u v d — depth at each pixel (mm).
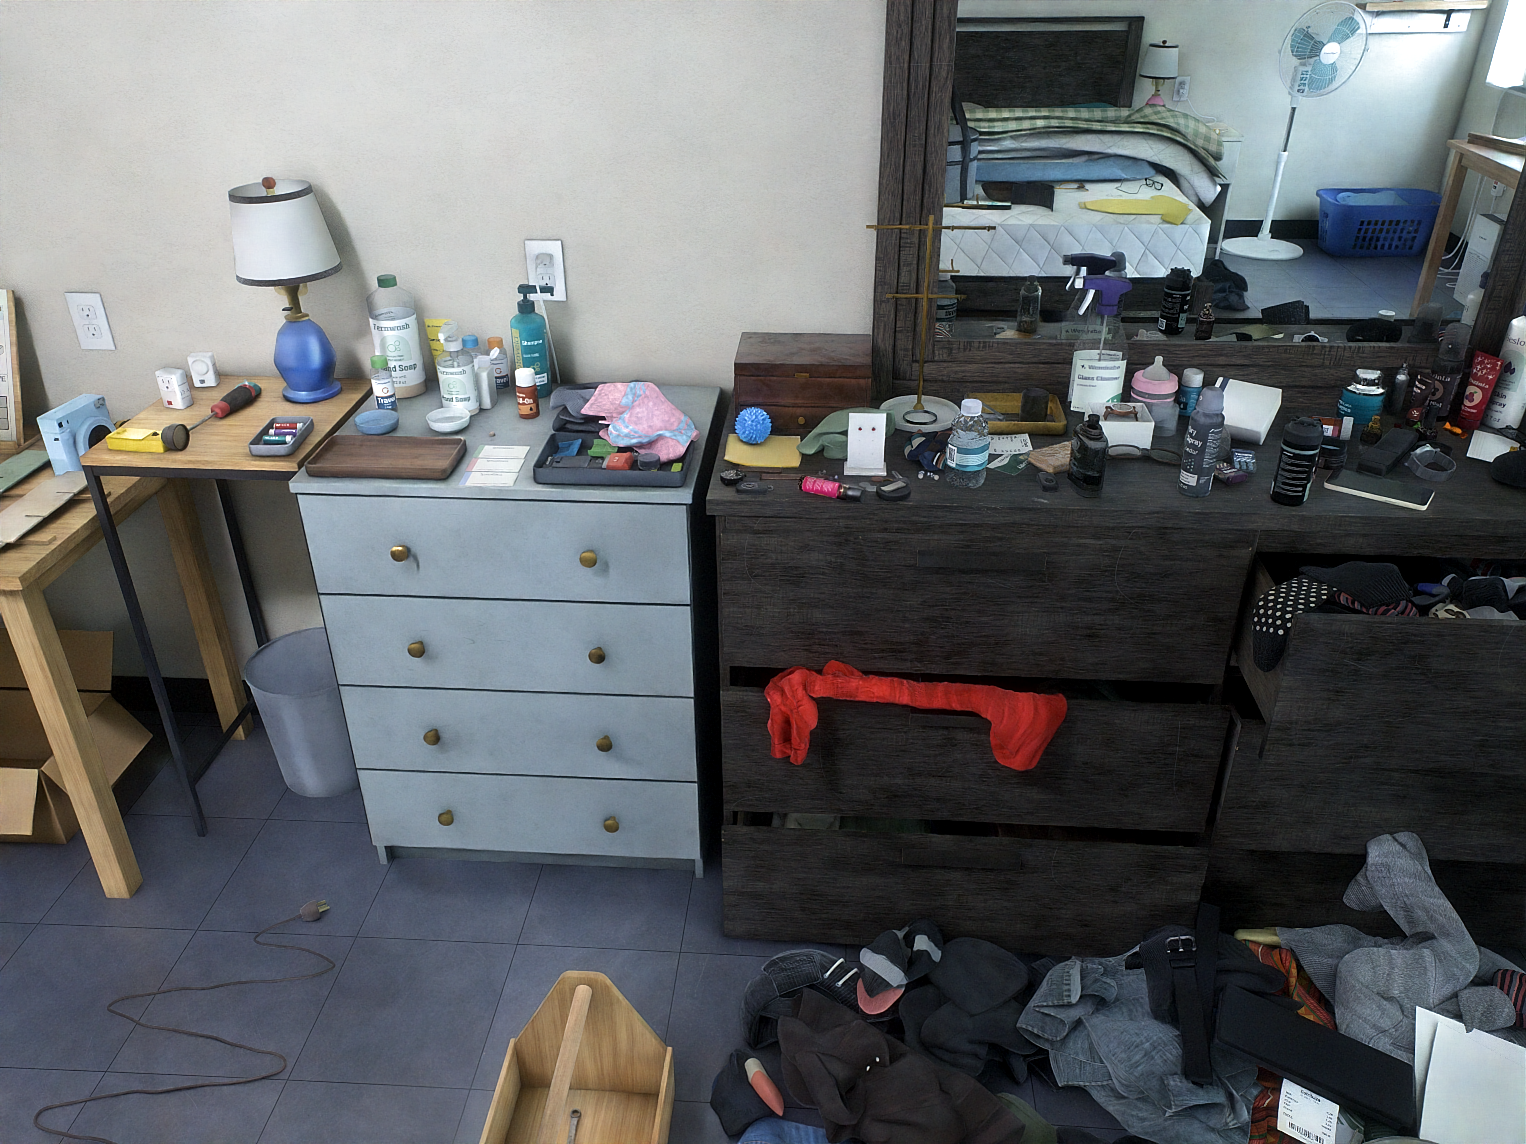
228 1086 1983
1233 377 2209
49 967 2205
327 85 2142
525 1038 1905
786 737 2000
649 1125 1901
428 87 2130
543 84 2113
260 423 2199
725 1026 2072
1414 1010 1898
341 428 2177
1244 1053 1793
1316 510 1868
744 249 2229
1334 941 2037
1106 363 2132
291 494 2558
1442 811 1966
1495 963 2091
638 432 2051
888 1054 1892
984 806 2077
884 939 2066
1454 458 2029
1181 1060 1803
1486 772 1922
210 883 2381
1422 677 1727
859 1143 1881
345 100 2152
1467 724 1761
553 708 2174
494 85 2120
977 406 1887
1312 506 1880
